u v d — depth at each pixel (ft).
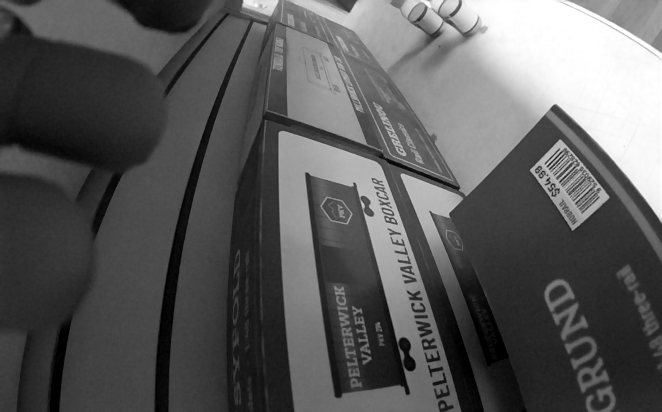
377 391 0.360
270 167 0.555
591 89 0.585
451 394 0.409
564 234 0.318
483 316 0.593
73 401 0.336
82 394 0.358
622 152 0.502
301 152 0.638
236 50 1.683
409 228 0.656
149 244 0.663
